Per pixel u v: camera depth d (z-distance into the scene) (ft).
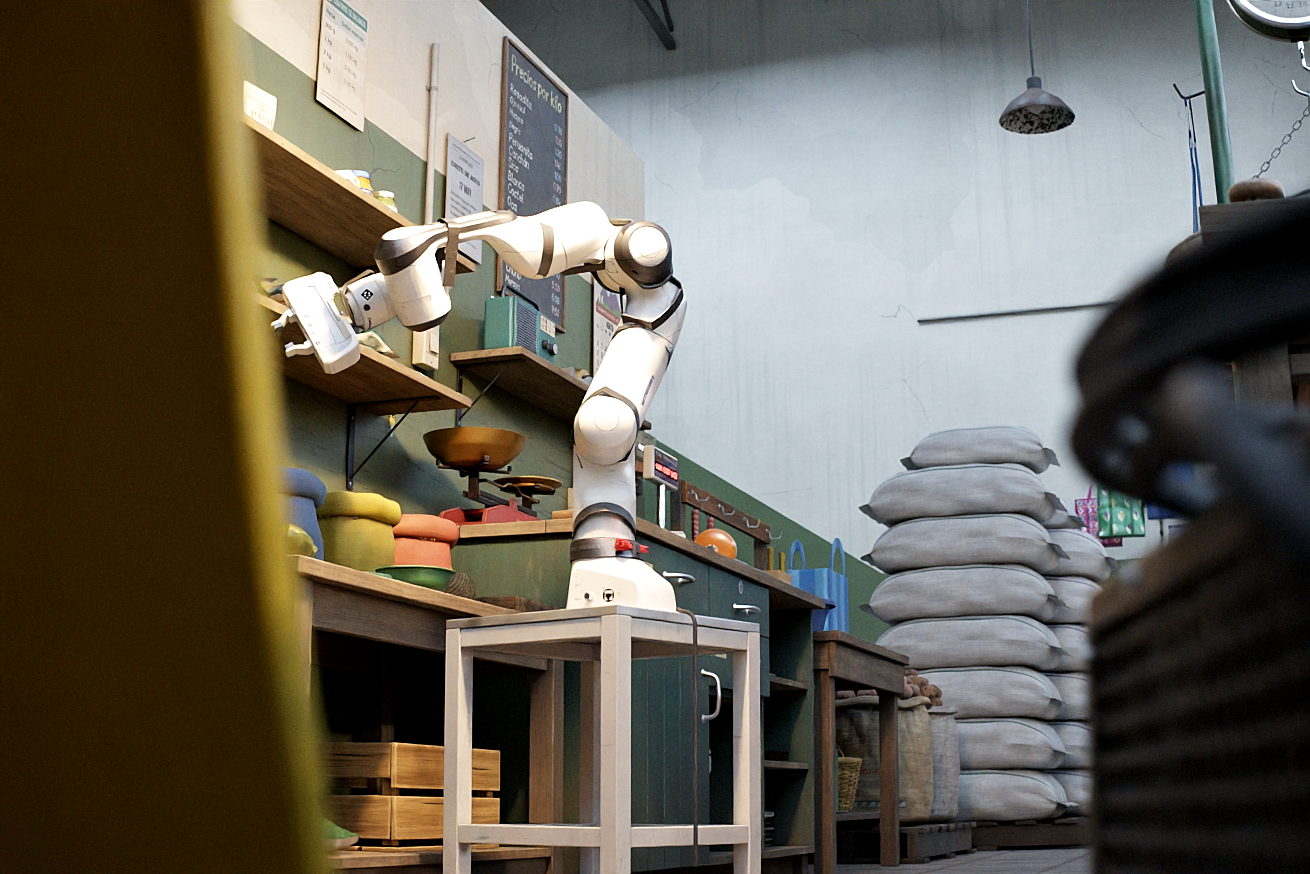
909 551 25.721
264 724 0.887
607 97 43.115
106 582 0.915
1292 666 0.802
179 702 0.906
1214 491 1.044
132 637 0.913
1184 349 0.740
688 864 12.506
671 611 9.201
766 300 40.406
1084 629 1.347
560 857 11.267
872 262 39.624
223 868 0.908
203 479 0.885
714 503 19.068
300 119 11.815
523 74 15.590
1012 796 24.382
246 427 0.875
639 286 9.750
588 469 9.740
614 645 8.618
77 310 0.904
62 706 0.936
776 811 16.329
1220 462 0.530
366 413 12.450
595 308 16.881
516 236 9.519
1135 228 37.474
